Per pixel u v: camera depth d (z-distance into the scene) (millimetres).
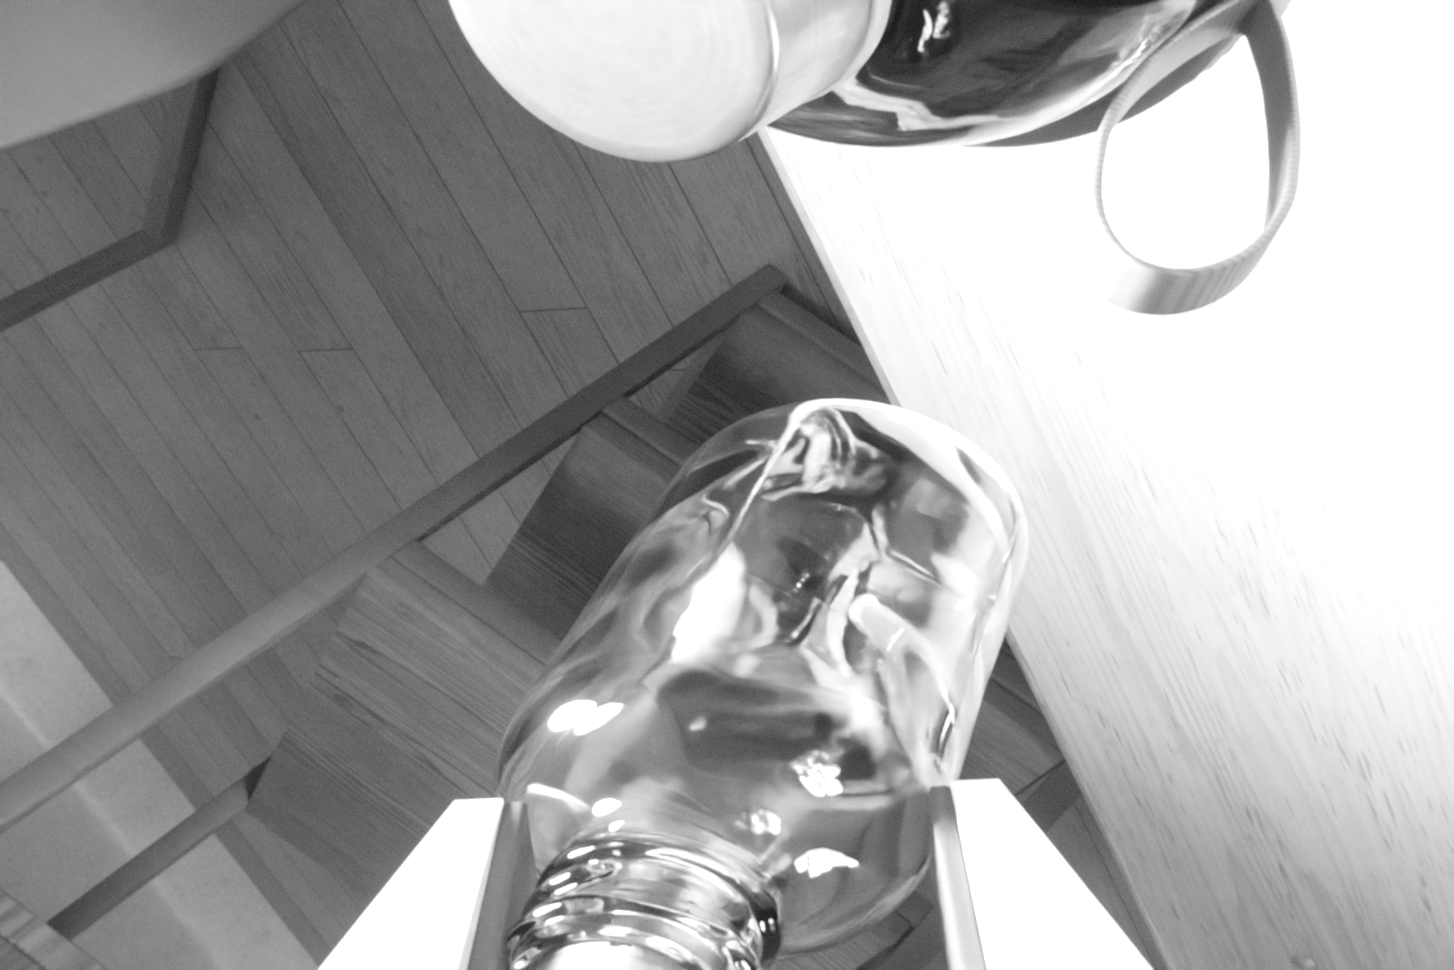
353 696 1474
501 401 1960
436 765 1476
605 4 215
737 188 1597
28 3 881
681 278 1703
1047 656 633
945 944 169
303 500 2294
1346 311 488
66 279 1983
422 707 1427
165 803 3066
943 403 583
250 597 2527
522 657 1337
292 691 2641
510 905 167
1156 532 571
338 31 1729
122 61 904
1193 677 603
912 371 581
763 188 1582
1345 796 602
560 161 1687
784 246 1612
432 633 1348
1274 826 629
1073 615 614
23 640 2897
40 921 1134
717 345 1695
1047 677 640
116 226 2123
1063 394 555
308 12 1733
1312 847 626
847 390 1588
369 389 2070
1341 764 594
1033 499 589
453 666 1363
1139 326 525
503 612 1354
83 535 2668
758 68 210
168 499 2470
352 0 1693
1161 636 599
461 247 1835
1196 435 539
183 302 2151
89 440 2479
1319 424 515
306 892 3084
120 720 1223
